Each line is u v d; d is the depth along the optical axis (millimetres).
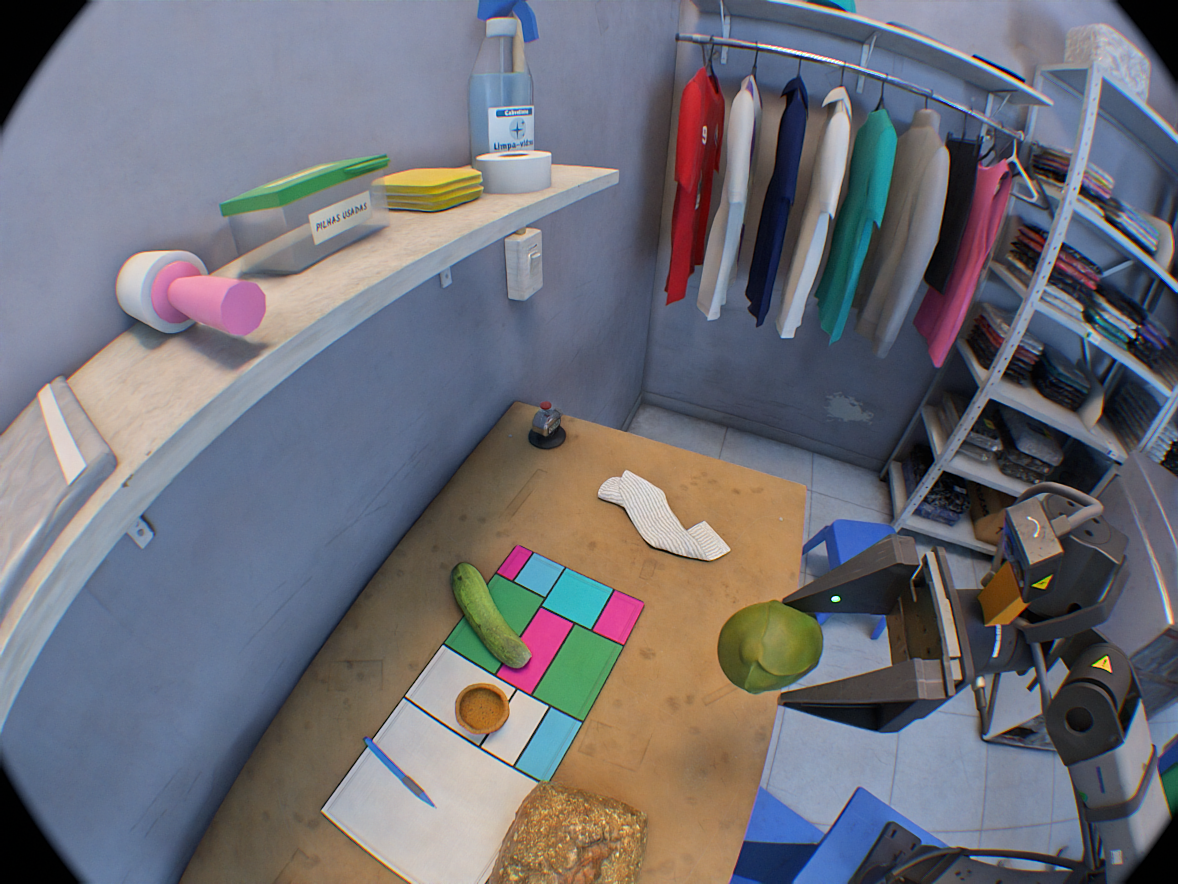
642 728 473
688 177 1008
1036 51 558
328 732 423
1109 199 628
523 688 501
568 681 512
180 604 291
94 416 130
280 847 292
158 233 201
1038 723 802
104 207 145
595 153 898
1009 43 605
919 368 1571
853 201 1011
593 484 759
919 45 692
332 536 510
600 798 373
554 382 1109
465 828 364
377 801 370
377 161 245
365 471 548
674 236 1173
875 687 199
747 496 752
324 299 205
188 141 188
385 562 620
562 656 536
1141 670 488
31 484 81
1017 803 753
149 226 191
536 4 483
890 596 266
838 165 838
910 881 244
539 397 1048
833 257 1211
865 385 1732
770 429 2070
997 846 661
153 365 162
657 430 2112
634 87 957
